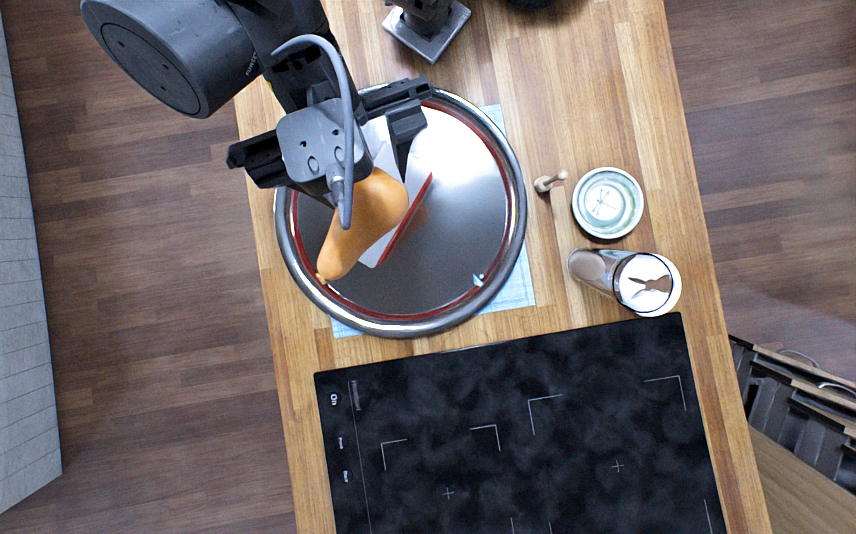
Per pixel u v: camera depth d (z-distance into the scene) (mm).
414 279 513
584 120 519
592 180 504
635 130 517
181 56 164
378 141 520
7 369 1311
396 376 508
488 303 511
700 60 1442
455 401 505
